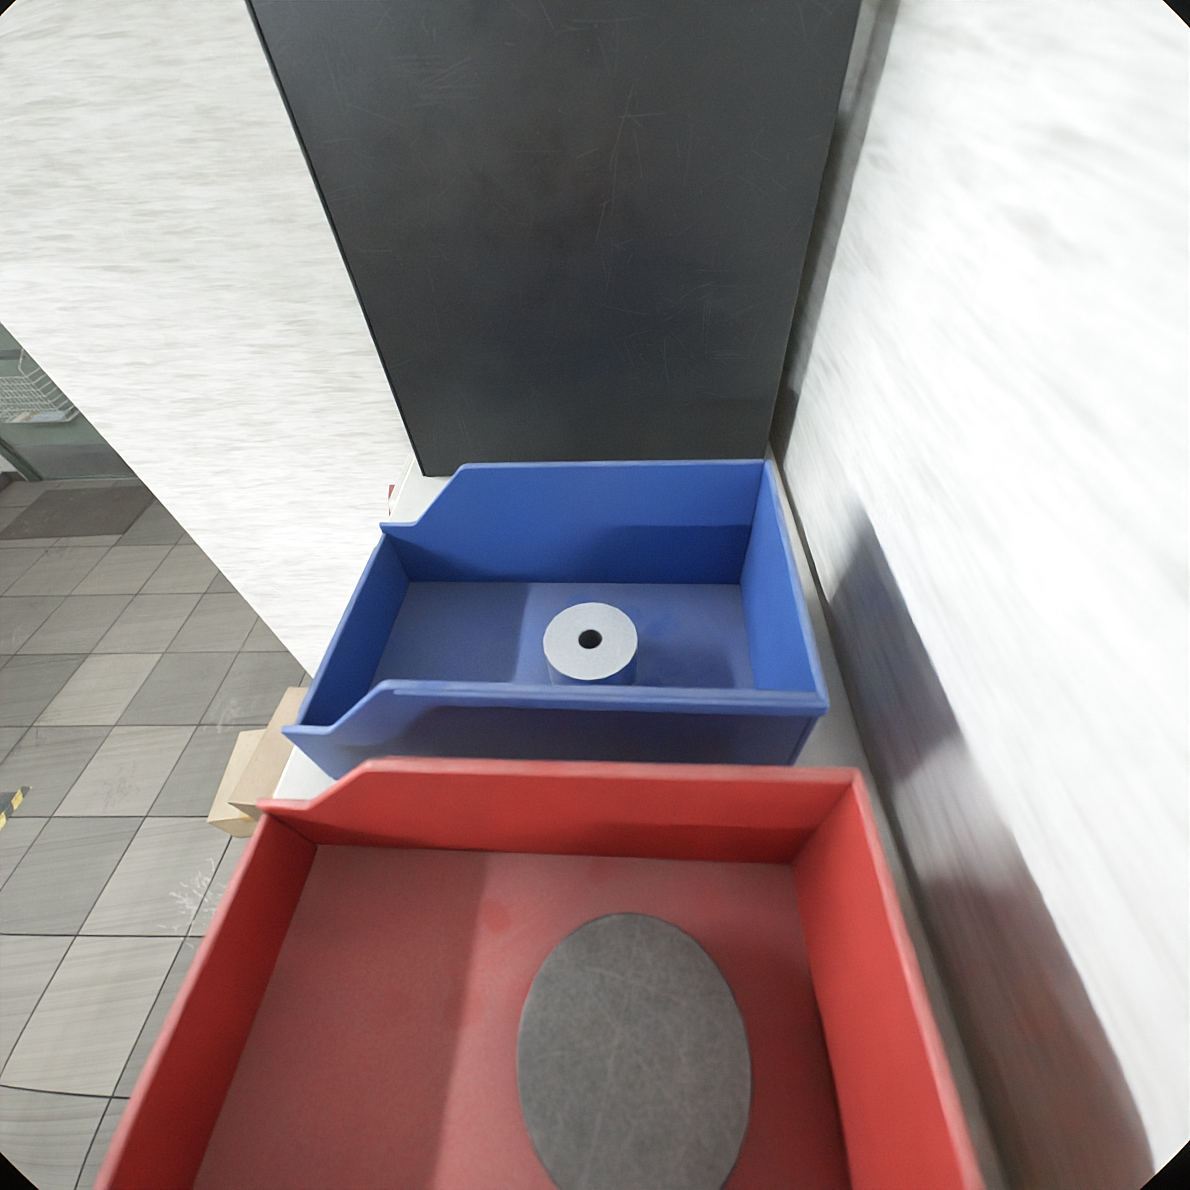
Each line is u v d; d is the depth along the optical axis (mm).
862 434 217
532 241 241
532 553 256
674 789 136
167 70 459
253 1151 146
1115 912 108
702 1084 134
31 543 2906
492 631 254
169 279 581
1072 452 115
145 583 2646
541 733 168
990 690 142
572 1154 128
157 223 542
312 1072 155
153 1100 130
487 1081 151
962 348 152
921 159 173
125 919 1674
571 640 220
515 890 181
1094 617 111
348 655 219
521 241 241
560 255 244
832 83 200
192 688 2216
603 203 229
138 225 545
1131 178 103
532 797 146
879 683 206
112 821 1877
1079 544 114
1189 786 94
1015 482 132
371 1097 151
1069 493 116
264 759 1463
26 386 2826
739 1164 138
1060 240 119
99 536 2907
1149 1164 100
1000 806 140
